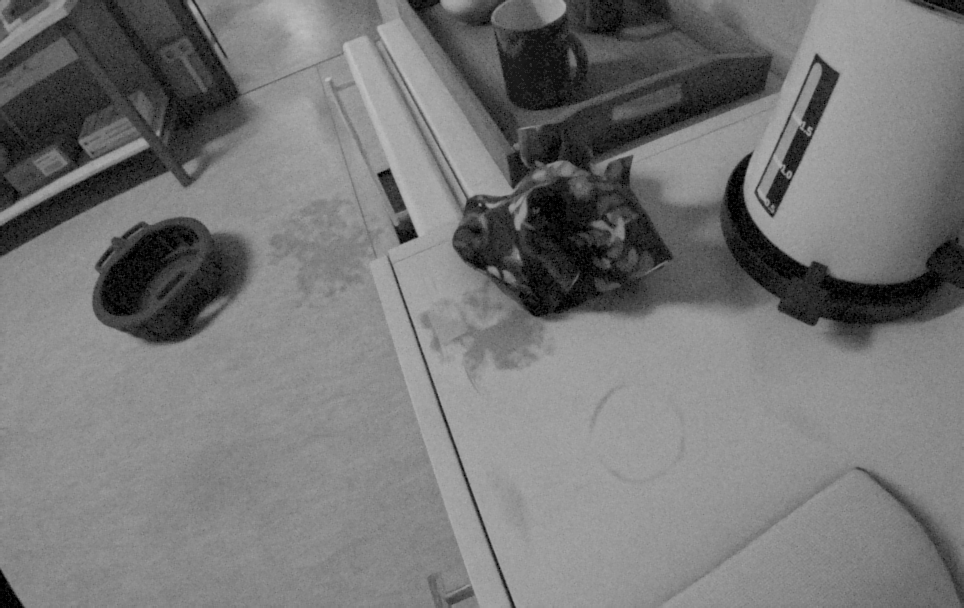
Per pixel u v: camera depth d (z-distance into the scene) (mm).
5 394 1547
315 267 1637
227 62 2735
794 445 291
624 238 326
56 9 1355
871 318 320
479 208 423
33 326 1725
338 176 1903
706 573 260
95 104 2166
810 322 295
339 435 1271
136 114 1755
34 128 2098
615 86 549
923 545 224
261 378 1414
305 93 2332
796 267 333
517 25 534
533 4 518
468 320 384
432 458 328
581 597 264
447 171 548
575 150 386
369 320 1473
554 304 367
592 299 377
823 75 255
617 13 609
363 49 729
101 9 1786
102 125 1939
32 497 1287
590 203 326
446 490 314
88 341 1622
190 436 1336
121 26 1915
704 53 562
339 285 1574
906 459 272
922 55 205
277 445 1281
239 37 2926
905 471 268
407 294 409
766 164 328
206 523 1181
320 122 2153
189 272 1498
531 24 536
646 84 456
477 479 313
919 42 202
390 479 1183
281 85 2428
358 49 732
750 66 487
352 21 2734
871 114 239
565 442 317
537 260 336
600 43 607
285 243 1730
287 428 1306
